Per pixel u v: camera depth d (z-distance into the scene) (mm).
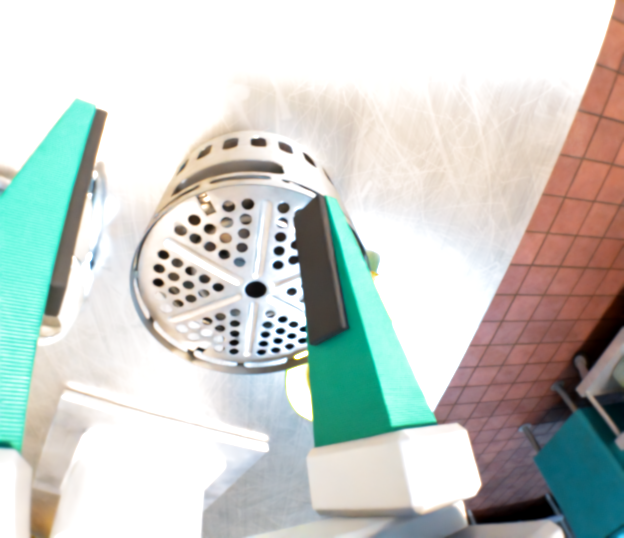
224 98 174
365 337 64
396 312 269
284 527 473
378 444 55
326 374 70
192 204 128
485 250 248
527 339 1724
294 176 137
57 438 291
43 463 312
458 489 53
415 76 179
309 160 197
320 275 74
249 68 168
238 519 440
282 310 160
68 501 266
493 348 1722
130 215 200
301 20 159
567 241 1409
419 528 51
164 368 270
